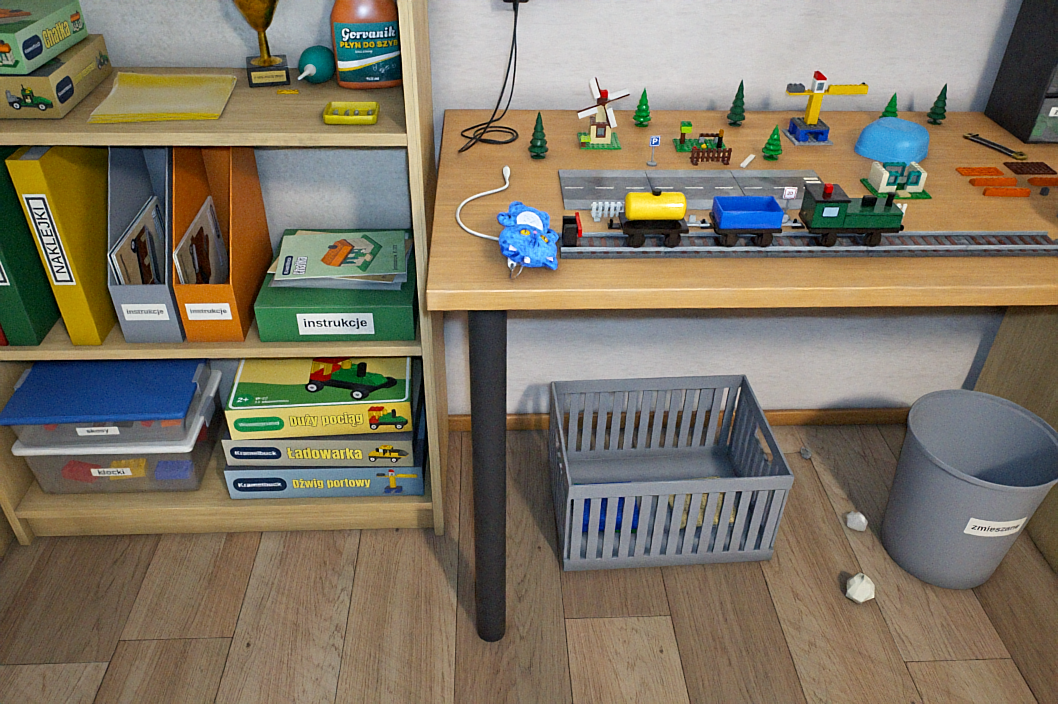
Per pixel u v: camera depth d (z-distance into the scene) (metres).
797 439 1.881
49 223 1.216
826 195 1.007
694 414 1.883
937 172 1.261
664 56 1.424
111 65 1.359
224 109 1.211
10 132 1.123
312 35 1.348
